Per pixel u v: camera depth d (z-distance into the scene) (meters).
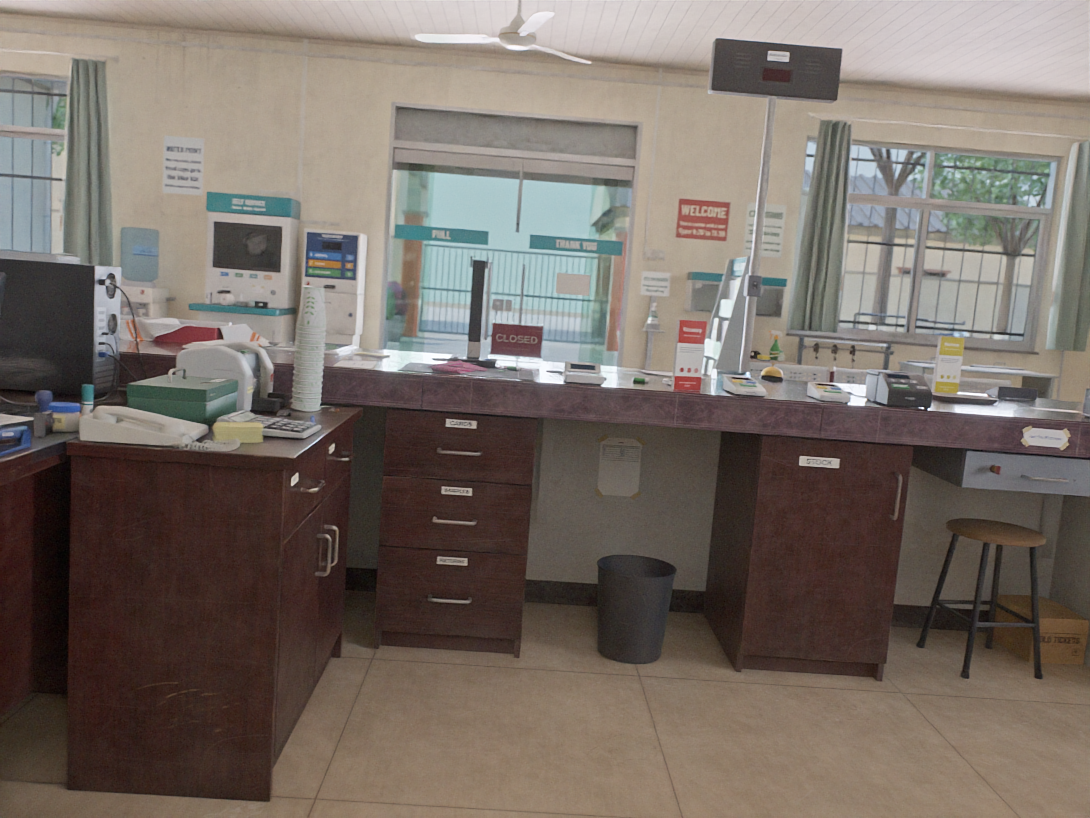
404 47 7.175
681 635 3.279
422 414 2.845
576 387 2.802
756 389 2.862
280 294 7.082
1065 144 7.369
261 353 2.691
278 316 6.983
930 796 2.296
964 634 3.516
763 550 2.918
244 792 2.049
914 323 7.580
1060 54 6.122
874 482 2.898
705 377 3.464
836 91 3.306
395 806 2.075
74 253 7.168
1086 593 3.323
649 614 2.960
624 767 2.325
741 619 2.964
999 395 3.543
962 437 2.845
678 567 3.508
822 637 2.957
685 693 2.793
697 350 2.900
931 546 3.517
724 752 2.442
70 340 2.542
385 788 2.146
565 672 2.881
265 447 2.037
